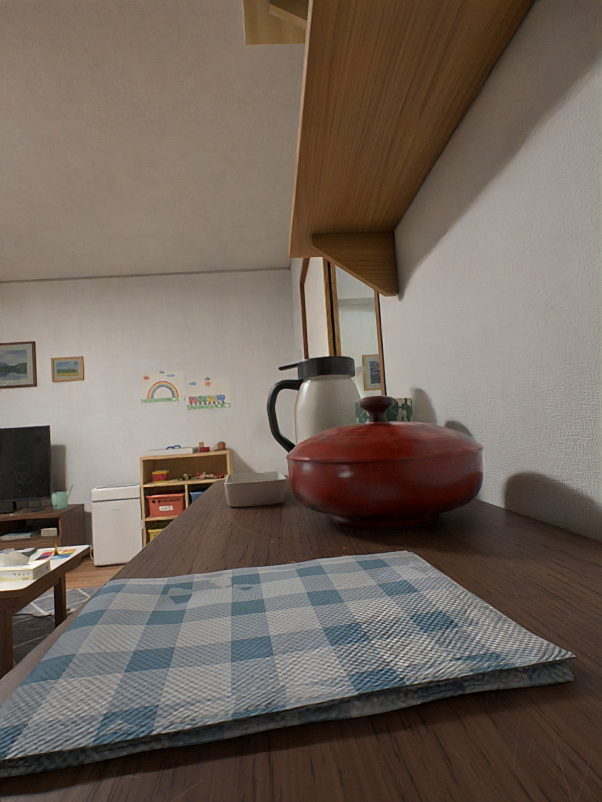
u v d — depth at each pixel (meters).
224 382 3.647
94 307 3.634
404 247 0.704
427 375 0.637
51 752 0.121
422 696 0.139
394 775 0.111
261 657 0.166
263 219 2.845
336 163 0.541
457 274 0.518
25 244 2.975
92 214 2.639
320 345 2.132
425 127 0.485
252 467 3.624
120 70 1.618
